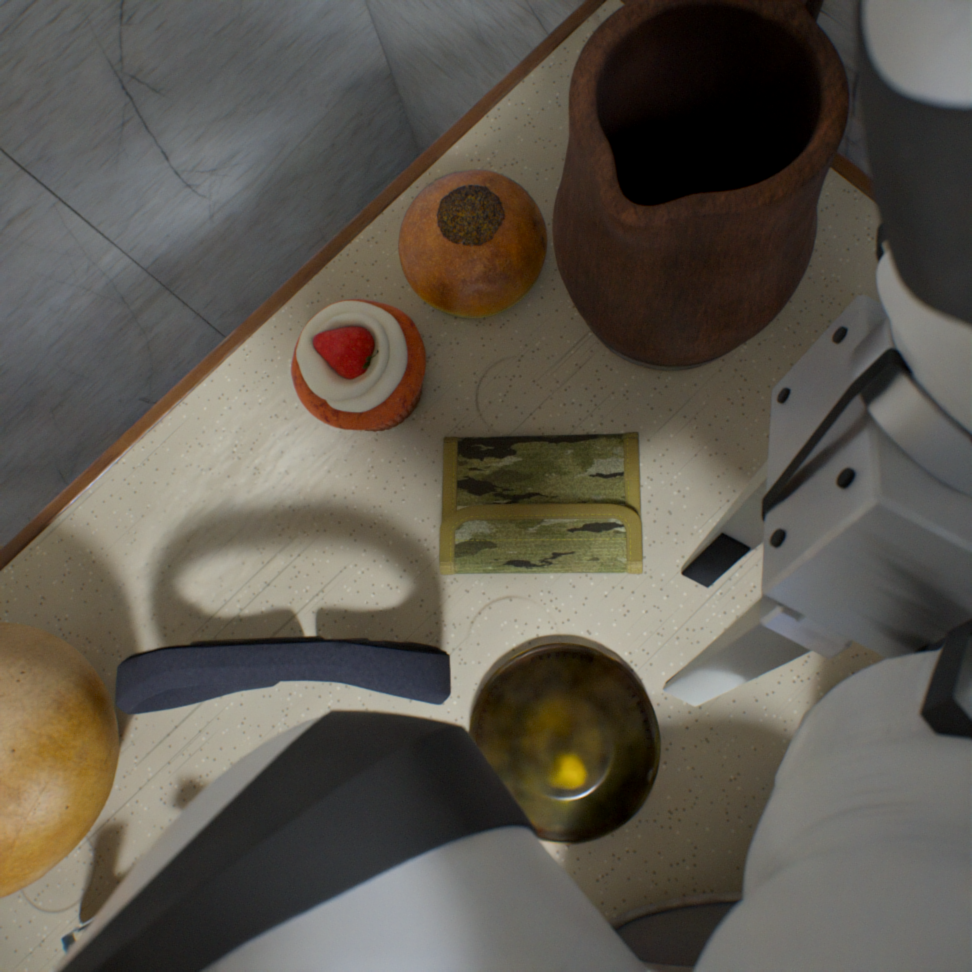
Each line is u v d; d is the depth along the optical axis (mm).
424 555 474
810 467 254
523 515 459
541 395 485
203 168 960
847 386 256
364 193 1219
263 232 1118
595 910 182
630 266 353
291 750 171
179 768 467
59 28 726
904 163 93
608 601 457
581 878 430
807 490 248
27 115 762
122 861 461
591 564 450
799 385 292
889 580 228
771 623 260
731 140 426
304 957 138
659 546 459
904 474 222
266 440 500
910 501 215
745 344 476
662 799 433
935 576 223
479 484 471
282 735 184
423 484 483
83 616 492
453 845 162
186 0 793
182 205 978
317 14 919
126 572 495
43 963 455
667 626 450
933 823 140
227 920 136
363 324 434
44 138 790
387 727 178
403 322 452
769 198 305
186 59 840
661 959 347
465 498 471
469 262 467
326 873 147
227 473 499
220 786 171
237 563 487
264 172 1037
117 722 441
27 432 1069
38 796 387
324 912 144
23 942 458
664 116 416
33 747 388
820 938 116
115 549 498
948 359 201
